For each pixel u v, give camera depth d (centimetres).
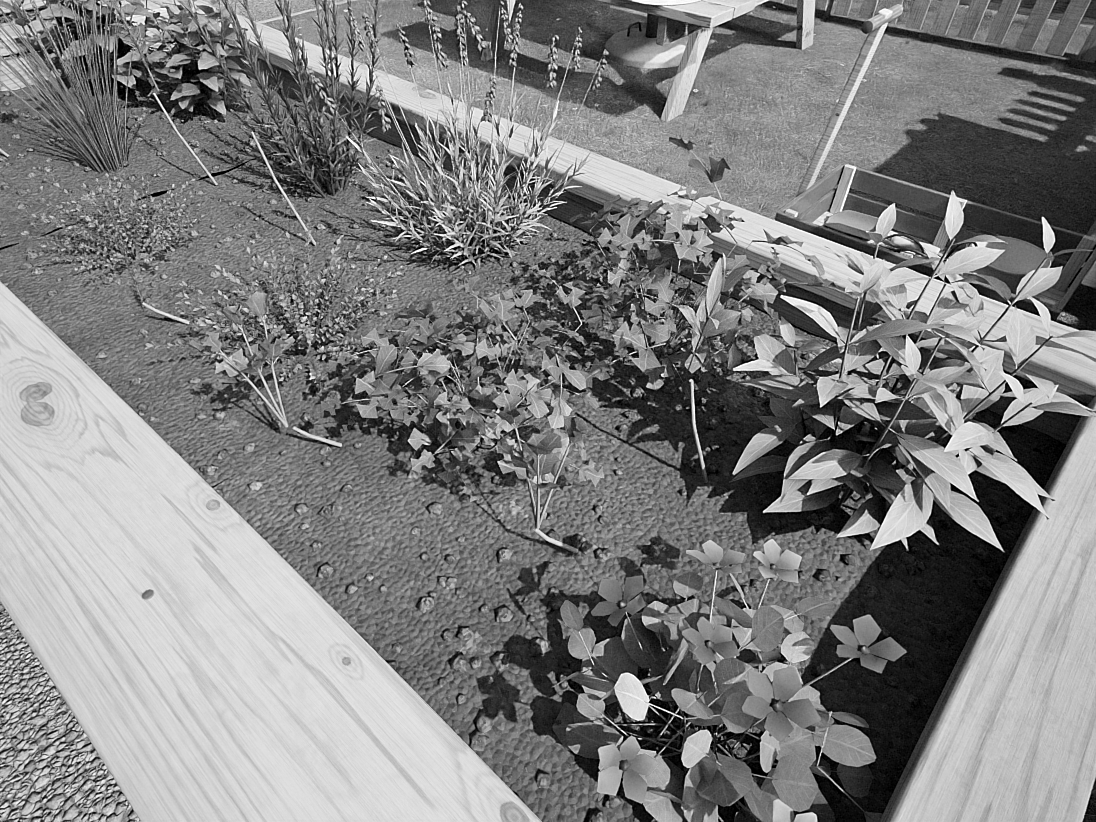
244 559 49.0
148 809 37.9
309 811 37.7
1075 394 64.5
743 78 311.6
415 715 41.3
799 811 38.7
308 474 65.1
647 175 91.8
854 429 58.5
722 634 40.0
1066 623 46.1
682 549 59.3
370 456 66.8
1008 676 43.5
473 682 50.8
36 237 94.8
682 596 50.6
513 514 61.8
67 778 104.3
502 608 54.6
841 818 44.9
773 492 63.4
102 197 102.9
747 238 80.4
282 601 46.6
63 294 85.2
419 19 369.7
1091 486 54.3
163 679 42.9
